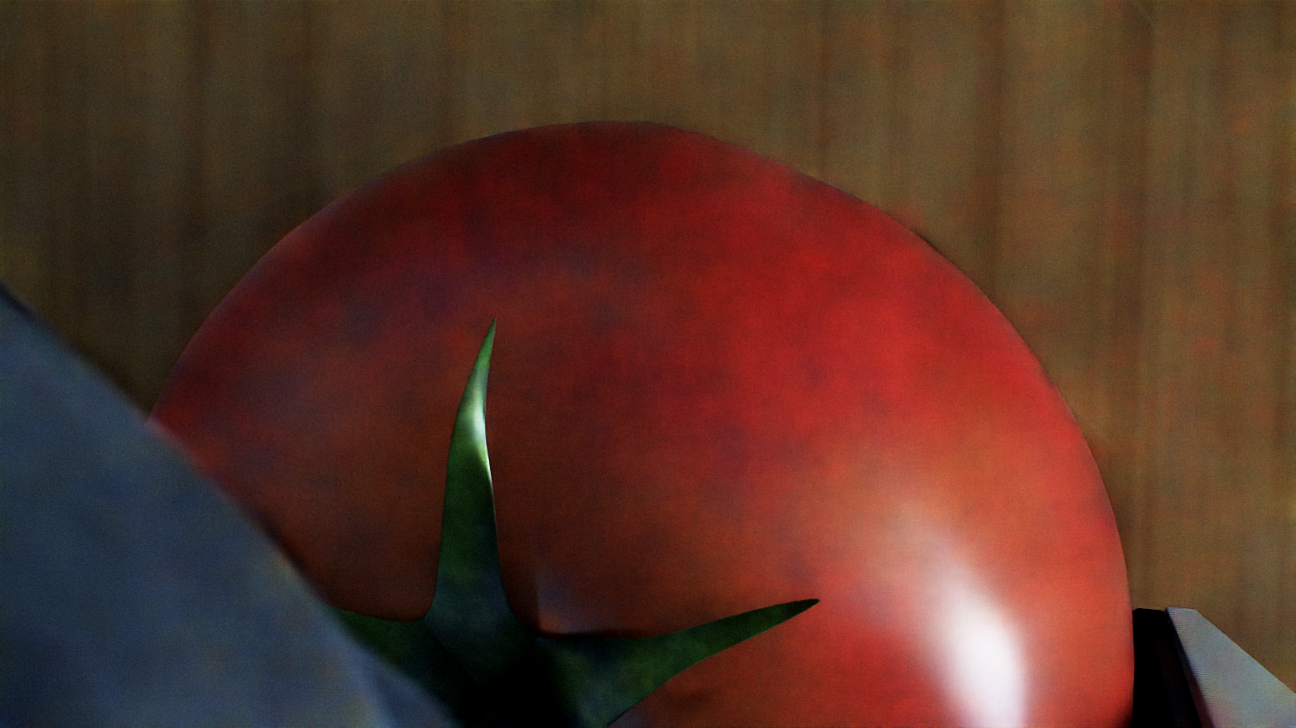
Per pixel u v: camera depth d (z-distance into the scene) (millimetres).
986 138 218
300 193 232
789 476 182
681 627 183
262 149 232
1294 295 216
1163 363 219
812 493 182
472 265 188
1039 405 194
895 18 218
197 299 236
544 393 185
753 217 190
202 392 195
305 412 189
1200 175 215
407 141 229
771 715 183
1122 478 222
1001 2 216
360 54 228
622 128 197
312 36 229
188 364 198
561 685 187
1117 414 221
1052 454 193
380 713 51
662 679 183
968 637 185
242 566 51
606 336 184
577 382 184
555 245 187
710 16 221
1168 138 215
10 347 50
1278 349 217
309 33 229
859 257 191
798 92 221
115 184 235
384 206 194
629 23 223
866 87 220
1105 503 198
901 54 218
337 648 51
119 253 237
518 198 190
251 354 193
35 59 234
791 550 182
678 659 182
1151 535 222
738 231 188
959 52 217
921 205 221
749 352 184
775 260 188
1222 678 202
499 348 186
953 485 185
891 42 218
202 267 235
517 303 186
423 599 189
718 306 185
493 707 190
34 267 239
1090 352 220
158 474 51
